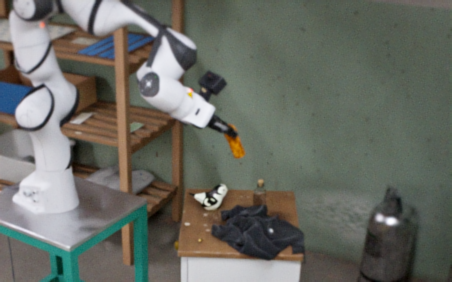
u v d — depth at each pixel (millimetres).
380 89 2909
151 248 3471
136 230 2527
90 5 1994
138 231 2523
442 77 2771
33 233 2301
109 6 1994
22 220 2372
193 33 3195
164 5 3200
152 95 1947
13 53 3727
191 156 3502
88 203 2461
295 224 2318
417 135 2923
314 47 2961
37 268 3345
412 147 2955
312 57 2984
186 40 1984
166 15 3218
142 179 3540
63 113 2273
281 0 2936
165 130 3342
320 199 3271
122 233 3276
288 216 2363
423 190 3017
